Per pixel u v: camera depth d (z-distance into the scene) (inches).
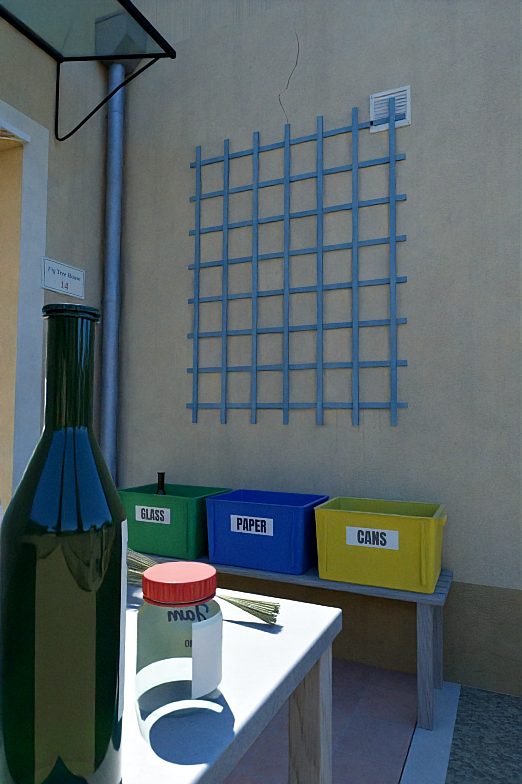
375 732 62.10
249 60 93.46
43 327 88.95
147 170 101.97
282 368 87.29
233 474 90.52
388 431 79.64
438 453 76.41
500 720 64.96
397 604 77.73
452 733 62.07
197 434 94.03
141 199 102.23
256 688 17.18
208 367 93.77
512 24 75.16
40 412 88.05
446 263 77.31
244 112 93.34
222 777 14.02
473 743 60.33
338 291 84.17
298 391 86.20
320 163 85.96
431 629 63.20
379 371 80.70
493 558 72.62
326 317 84.81
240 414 90.55
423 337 78.16
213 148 95.74
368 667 78.23
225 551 76.02
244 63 93.87
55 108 92.12
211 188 95.47
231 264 92.86
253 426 89.37
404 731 62.34
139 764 13.39
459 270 76.49
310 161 87.42
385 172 81.91
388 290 80.76
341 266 84.18
